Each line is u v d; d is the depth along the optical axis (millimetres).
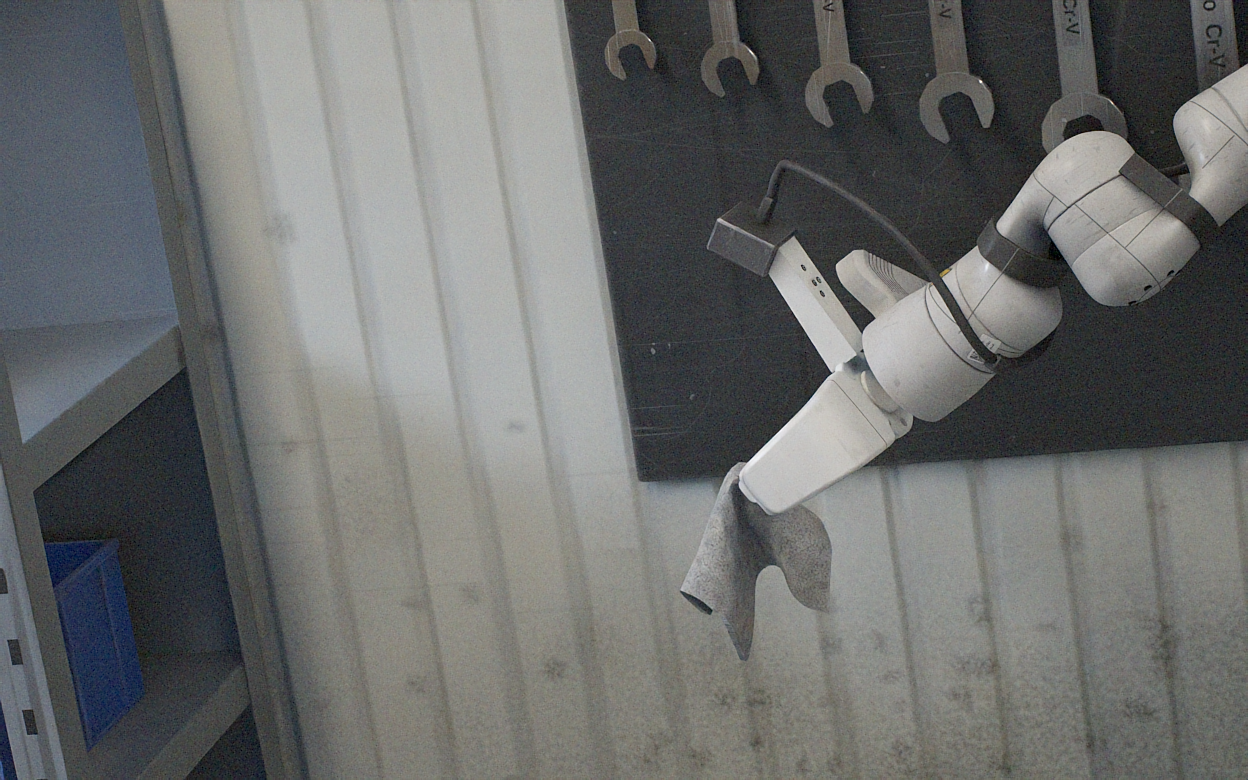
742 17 2283
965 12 2245
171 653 2511
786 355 2349
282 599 2518
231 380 2472
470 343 2418
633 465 2416
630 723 2480
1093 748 2397
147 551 2489
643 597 2446
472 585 2476
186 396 2443
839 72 2253
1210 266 2258
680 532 2423
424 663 2505
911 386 2003
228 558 2450
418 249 2405
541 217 2375
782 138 2302
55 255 2433
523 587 2467
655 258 2350
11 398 2116
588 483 2429
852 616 2411
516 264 2391
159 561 2489
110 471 2476
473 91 2359
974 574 2379
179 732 2344
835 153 2296
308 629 2520
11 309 2455
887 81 2272
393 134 2383
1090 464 2334
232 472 2495
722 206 2327
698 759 2475
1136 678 2374
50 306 2447
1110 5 2220
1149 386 2293
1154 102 2233
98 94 2387
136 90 2351
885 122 2281
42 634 2133
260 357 2461
